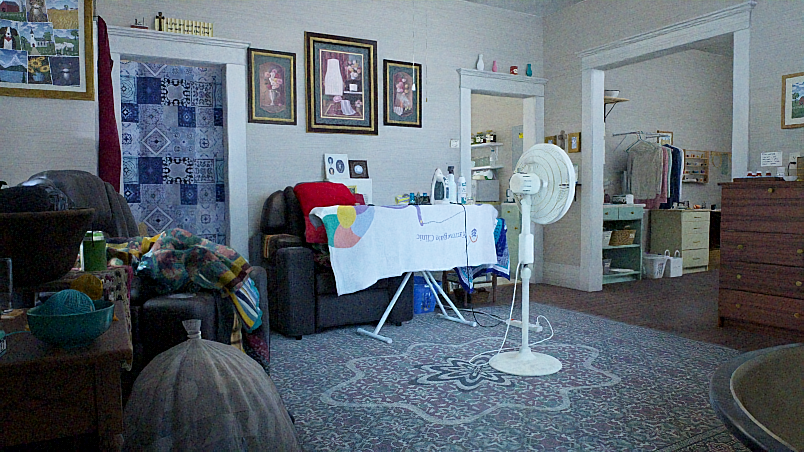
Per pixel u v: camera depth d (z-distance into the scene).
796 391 0.270
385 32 5.024
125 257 1.957
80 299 0.927
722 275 3.880
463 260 3.947
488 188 6.787
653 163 6.245
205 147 4.555
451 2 5.350
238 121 4.413
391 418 2.379
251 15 4.437
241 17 4.399
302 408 2.498
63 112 2.817
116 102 3.982
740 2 4.074
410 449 2.082
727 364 0.257
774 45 3.878
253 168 4.511
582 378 2.869
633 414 2.382
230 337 2.047
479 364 3.134
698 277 6.330
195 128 4.483
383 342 3.630
